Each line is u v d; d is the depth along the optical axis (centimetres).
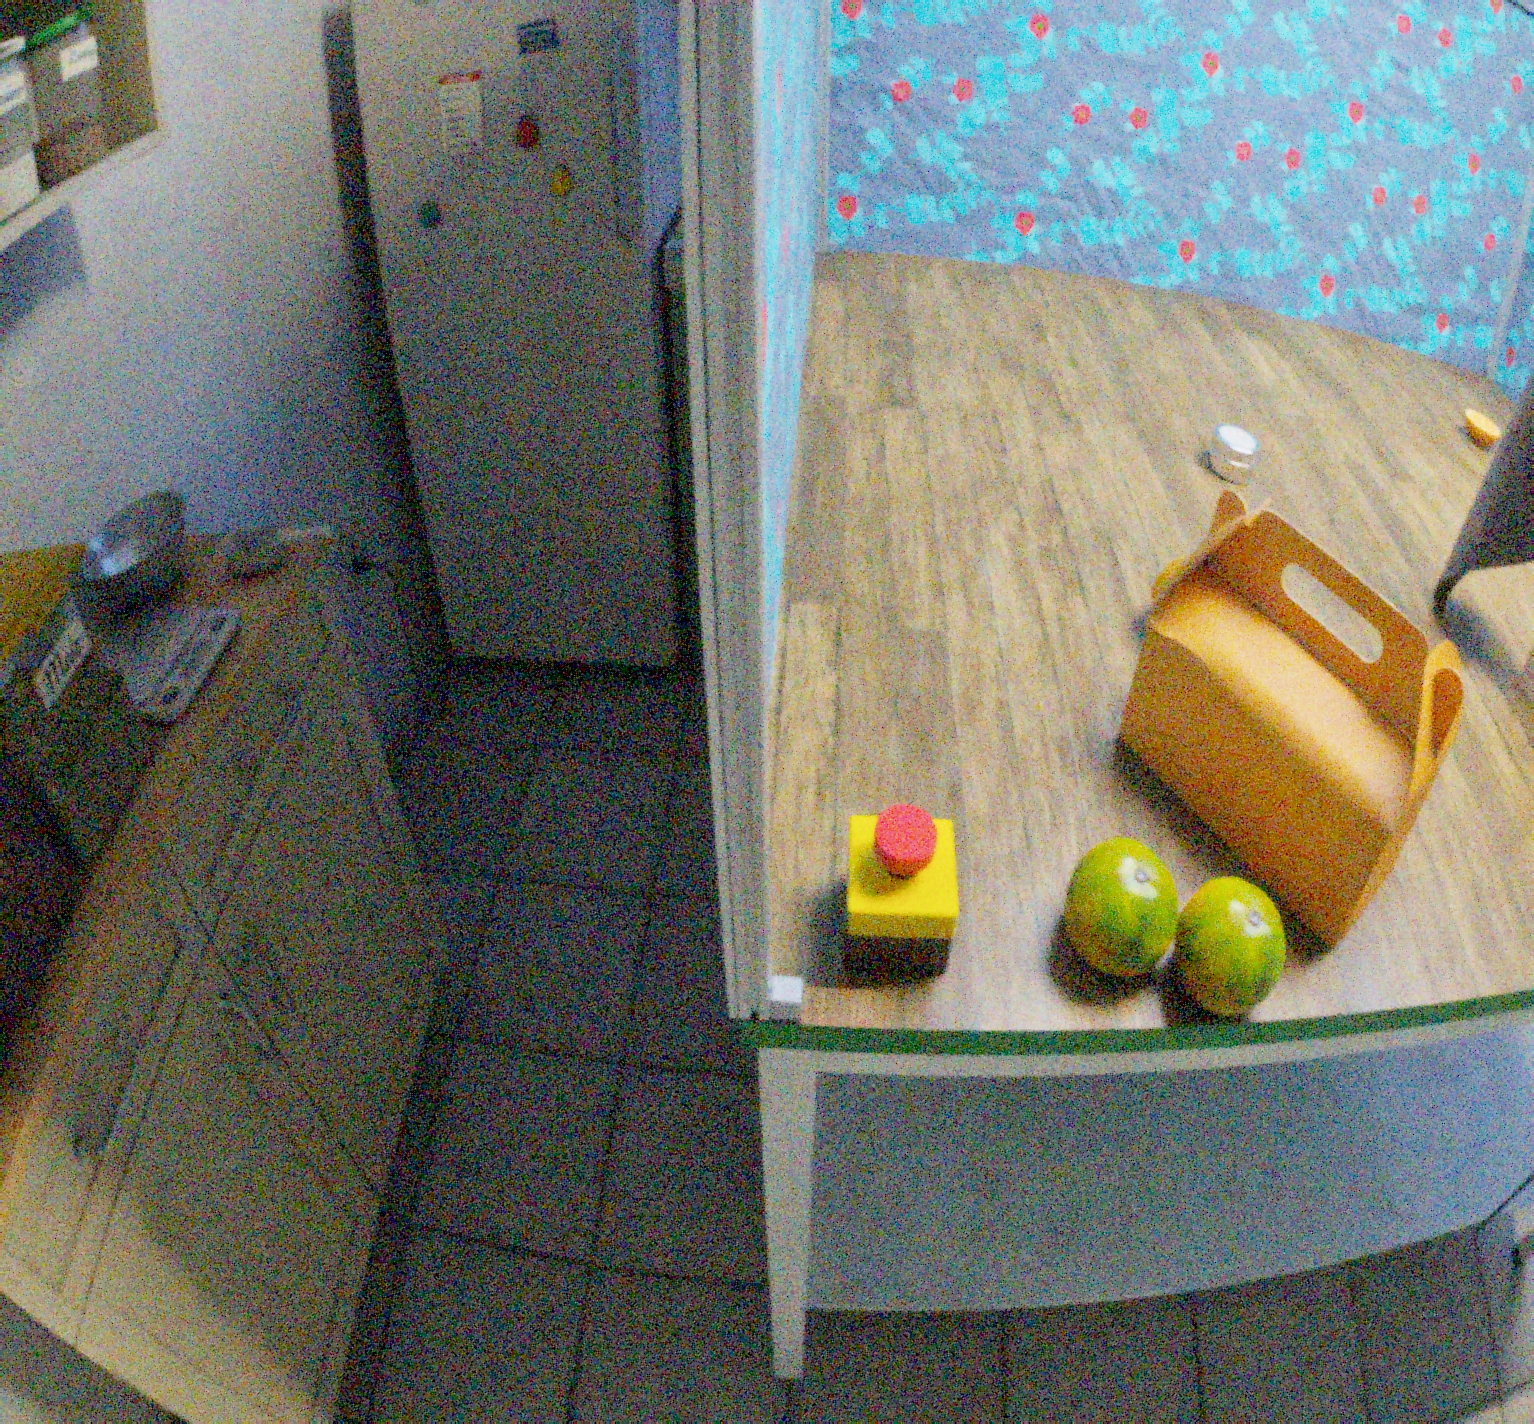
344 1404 108.9
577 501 188.3
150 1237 69.5
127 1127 67.9
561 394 173.8
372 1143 124.4
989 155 138.9
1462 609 87.6
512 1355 118.8
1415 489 106.2
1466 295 137.5
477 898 176.5
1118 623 82.7
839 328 126.5
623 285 160.0
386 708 201.9
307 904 109.8
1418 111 118.4
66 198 60.6
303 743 107.3
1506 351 138.8
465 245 155.2
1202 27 119.4
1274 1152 116.5
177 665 88.2
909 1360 120.9
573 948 169.8
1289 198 134.9
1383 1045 59.6
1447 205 127.7
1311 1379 110.8
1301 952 58.5
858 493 96.3
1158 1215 112.1
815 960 59.3
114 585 90.8
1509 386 139.3
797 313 97.5
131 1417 89.5
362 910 126.1
